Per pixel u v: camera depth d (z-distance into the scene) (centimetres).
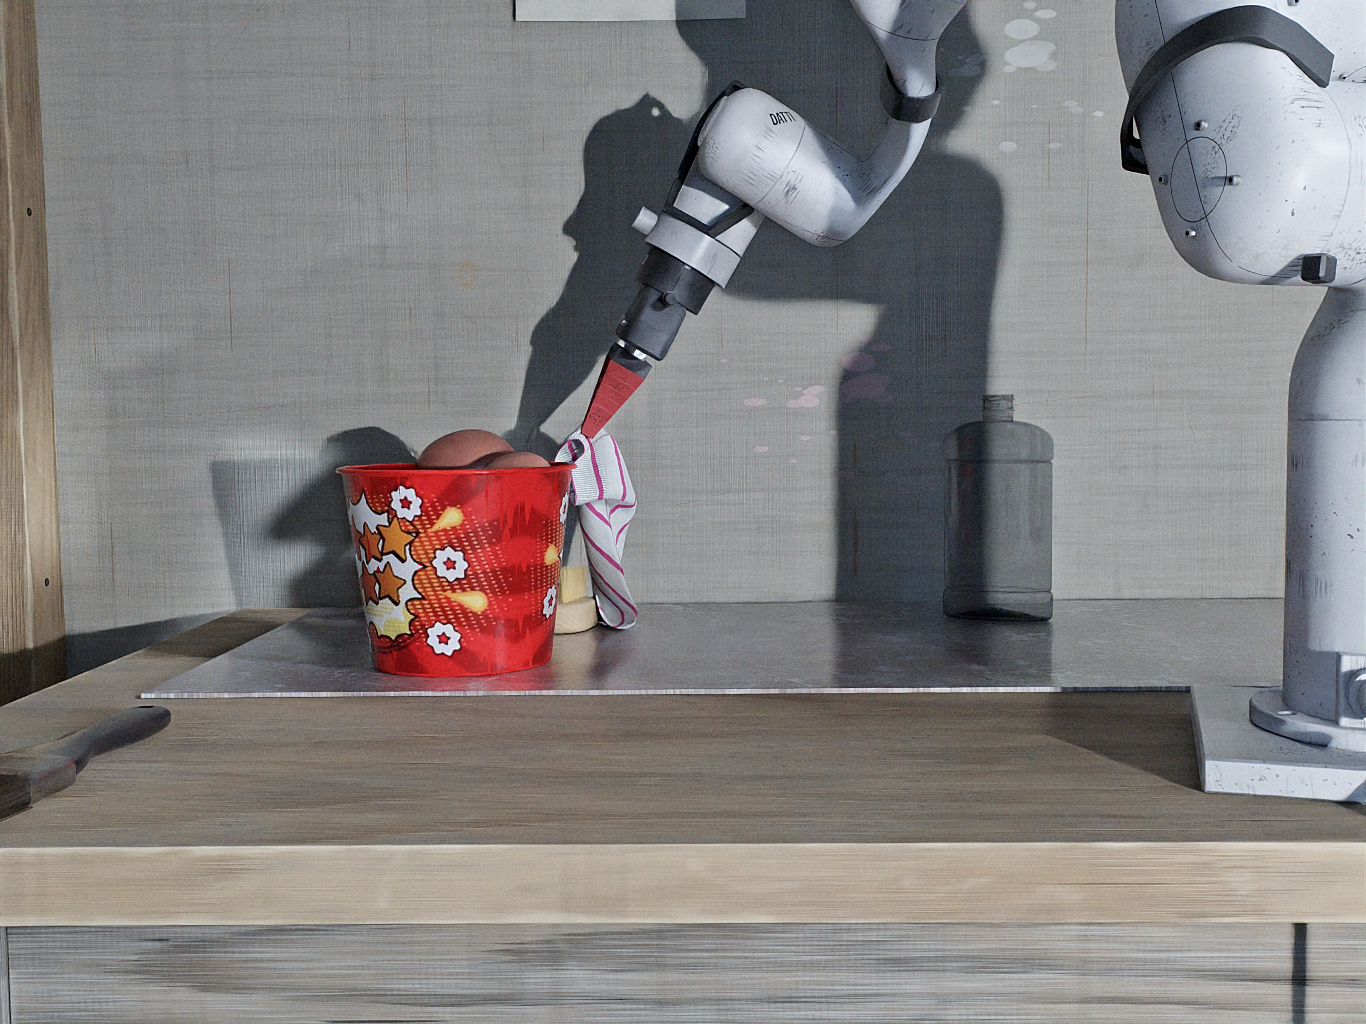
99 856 57.5
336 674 93.5
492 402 128.1
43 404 126.5
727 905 56.9
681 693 86.9
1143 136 67.6
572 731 77.3
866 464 127.6
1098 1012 63.9
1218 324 125.9
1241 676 88.9
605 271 127.0
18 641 124.0
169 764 71.1
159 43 126.6
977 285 126.2
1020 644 102.0
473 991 64.6
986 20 124.5
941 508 127.7
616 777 67.3
